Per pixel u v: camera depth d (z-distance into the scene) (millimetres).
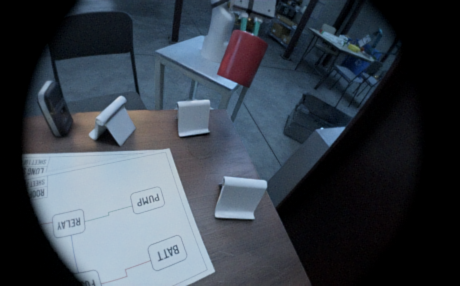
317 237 561
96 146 385
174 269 276
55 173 311
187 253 298
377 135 384
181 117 449
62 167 327
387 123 361
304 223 613
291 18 7850
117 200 322
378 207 385
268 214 394
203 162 439
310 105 1663
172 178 384
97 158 364
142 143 427
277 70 2942
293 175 874
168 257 286
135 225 304
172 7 4006
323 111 1662
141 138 435
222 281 285
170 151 434
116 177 349
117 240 279
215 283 280
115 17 702
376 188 391
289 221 684
